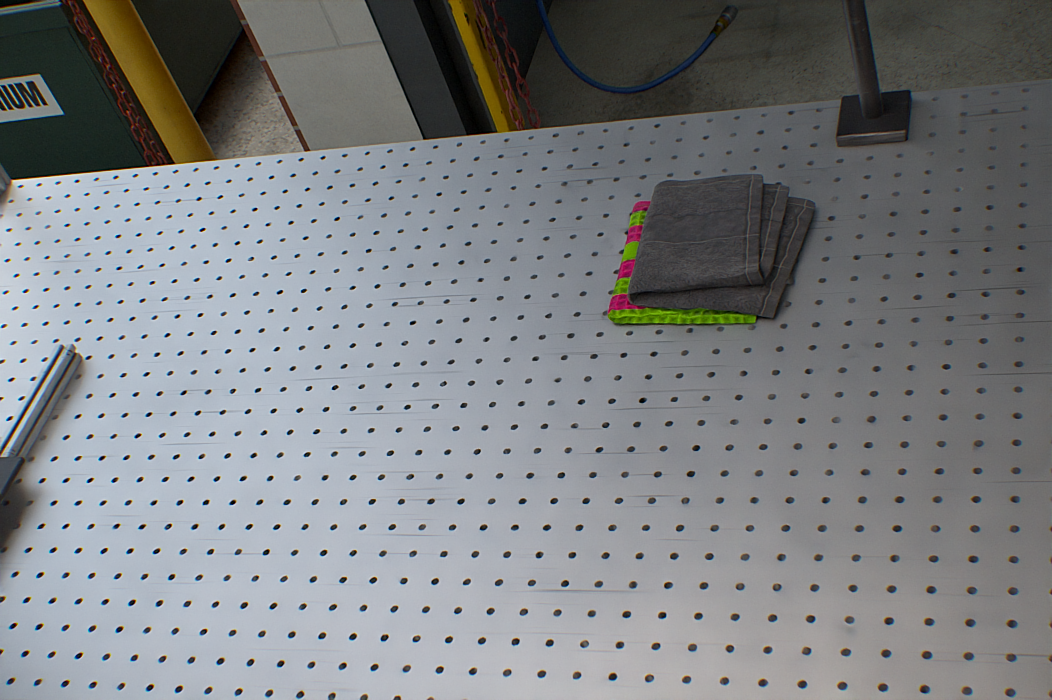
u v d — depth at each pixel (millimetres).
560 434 1212
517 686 1055
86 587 1247
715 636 1037
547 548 1134
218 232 1551
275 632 1154
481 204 1455
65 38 2998
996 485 1056
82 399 1423
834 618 1019
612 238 1363
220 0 3482
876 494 1081
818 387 1167
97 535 1287
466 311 1351
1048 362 1119
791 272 1265
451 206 1466
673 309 1262
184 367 1412
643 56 3133
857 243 1266
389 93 2649
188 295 1490
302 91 2687
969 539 1032
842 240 1274
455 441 1241
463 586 1132
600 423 1208
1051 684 941
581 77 3008
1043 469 1054
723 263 1258
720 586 1064
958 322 1172
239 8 2585
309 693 1104
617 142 1461
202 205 1594
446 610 1121
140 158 3192
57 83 3089
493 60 2563
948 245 1234
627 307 1276
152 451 1342
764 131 1407
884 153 1336
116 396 1411
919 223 1261
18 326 1537
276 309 1433
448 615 1117
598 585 1102
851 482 1095
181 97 2974
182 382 1398
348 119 2711
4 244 1654
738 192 1317
